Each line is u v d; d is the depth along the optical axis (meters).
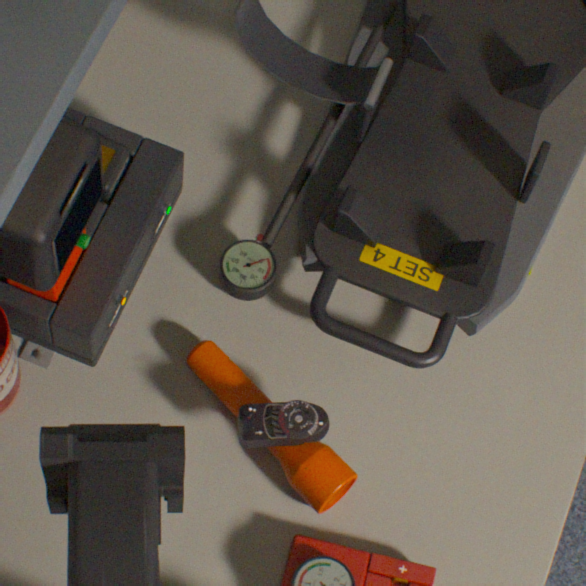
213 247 1.327
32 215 1.056
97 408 1.248
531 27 1.427
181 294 1.303
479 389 1.292
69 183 1.074
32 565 1.181
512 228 1.344
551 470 1.265
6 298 1.203
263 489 1.231
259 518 1.220
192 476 1.230
